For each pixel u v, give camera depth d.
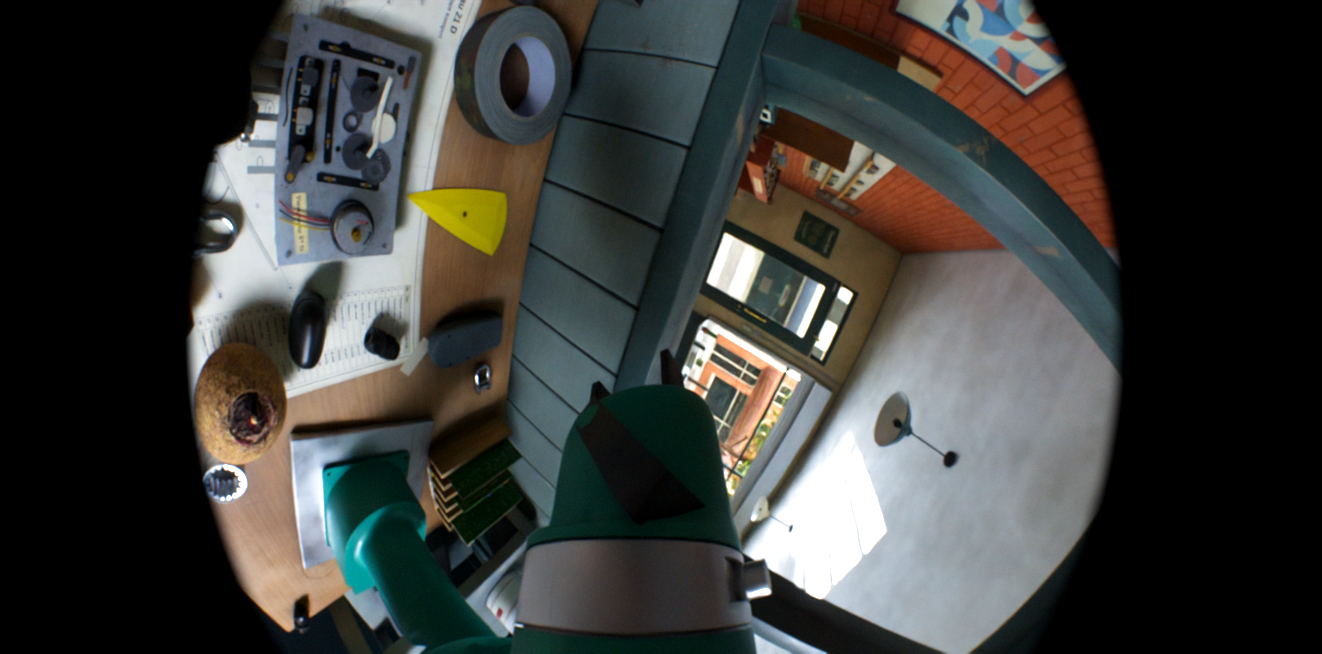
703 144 0.304
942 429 1.474
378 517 0.217
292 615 0.142
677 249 0.340
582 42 0.317
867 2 0.621
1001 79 0.440
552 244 0.431
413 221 0.239
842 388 3.777
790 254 3.832
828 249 3.597
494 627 0.537
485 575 0.427
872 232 3.246
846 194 2.549
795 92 0.293
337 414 0.211
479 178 0.292
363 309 0.217
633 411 0.101
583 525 0.065
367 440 0.247
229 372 0.079
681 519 0.068
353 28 0.106
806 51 0.234
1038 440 0.666
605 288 0.405
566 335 0.449
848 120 0.281
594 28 0.336
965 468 1.122
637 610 0.050
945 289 1.958
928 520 1.248
